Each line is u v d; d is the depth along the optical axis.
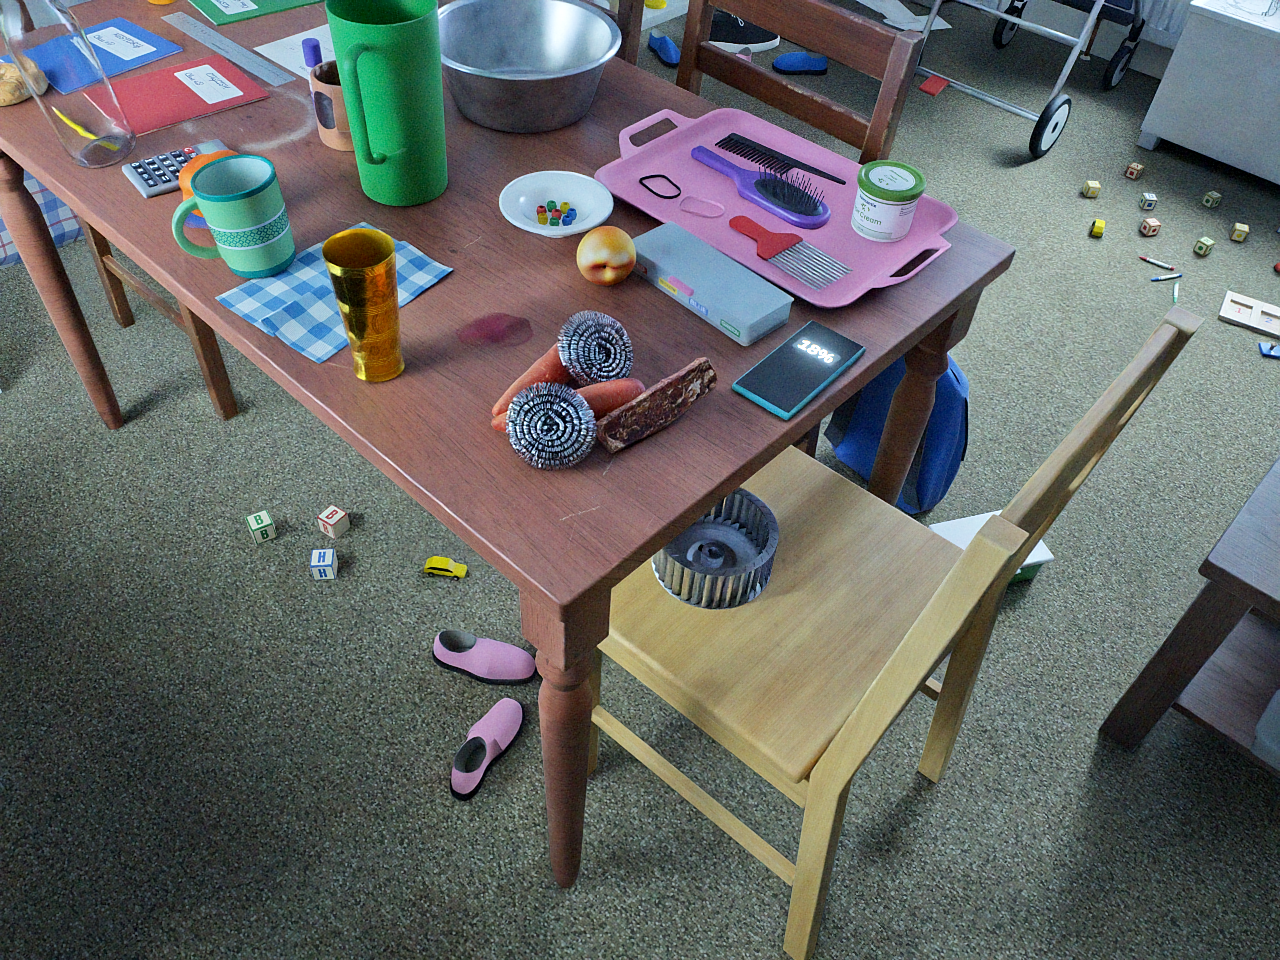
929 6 3.698
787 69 3.263
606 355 1.073
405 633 1.738
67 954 1.361
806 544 1.332
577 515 0.948
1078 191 2.870
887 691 0.935
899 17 3.629
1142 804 1.594
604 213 1.239
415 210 1.281
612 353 1.053
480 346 1.107
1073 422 2.200
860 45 1.414
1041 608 1.848
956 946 1.430
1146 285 2.570
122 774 1.538
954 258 1.272
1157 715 1.575
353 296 0.972
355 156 1.362
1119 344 2.397
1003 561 0.754
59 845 1.460
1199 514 2.031
